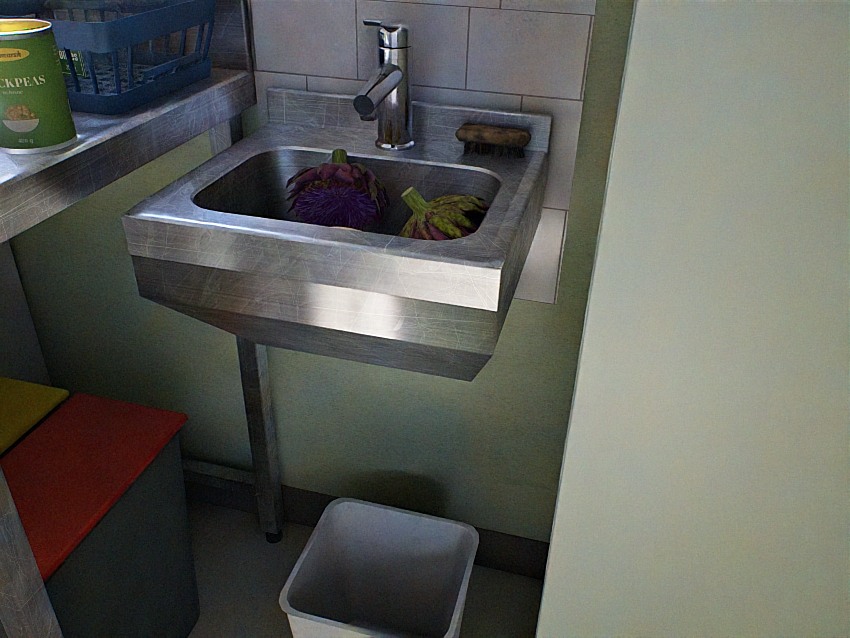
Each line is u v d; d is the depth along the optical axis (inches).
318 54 39.01
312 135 39.31
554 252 41.13
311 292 29.32
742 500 27.98
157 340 52.87
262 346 48.37
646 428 27.49
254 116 42.10
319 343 34.82
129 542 40.30
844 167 21.25
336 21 37.90
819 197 21.83
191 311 33.08
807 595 29.45
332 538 46.90
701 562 30.04
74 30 30.27
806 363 24.55
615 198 23.45
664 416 27.02
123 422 42.59
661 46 20.92
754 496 27.75
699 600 31.11
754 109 21.10
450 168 36.02
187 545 47.20
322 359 49.75
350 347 34.06
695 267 23.90
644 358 26.04
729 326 24.61
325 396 51.35
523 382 46.41
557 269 41.60
